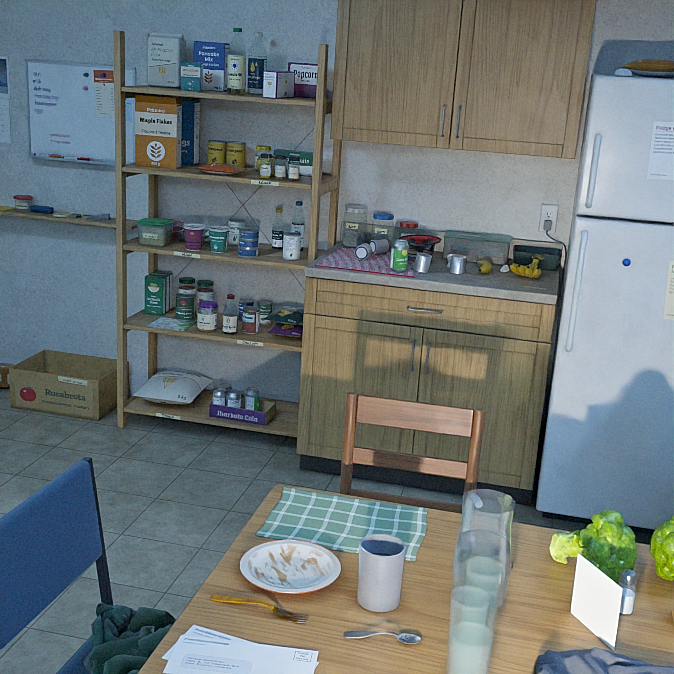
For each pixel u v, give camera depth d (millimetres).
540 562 1965
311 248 3945
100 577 2186
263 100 3828
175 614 2991
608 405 3477
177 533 3482
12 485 3775
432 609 1773
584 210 3312
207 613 1717
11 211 4538
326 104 3829
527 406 3687
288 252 4057
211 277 4516
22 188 4624
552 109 3639
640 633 1743
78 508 2050
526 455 3736
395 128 3798
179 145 4087
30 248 4702
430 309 3674
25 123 4528
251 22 4148
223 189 4383
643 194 3252
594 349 3434
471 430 2425
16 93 4498
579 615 1768
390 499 2491
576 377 3477
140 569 3232
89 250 4629
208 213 4432
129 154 4435
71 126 4466
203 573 3230
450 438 3798
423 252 3922
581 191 3298
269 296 4472
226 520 3598
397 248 3677
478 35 3631
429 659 1626
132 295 4640
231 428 4465
